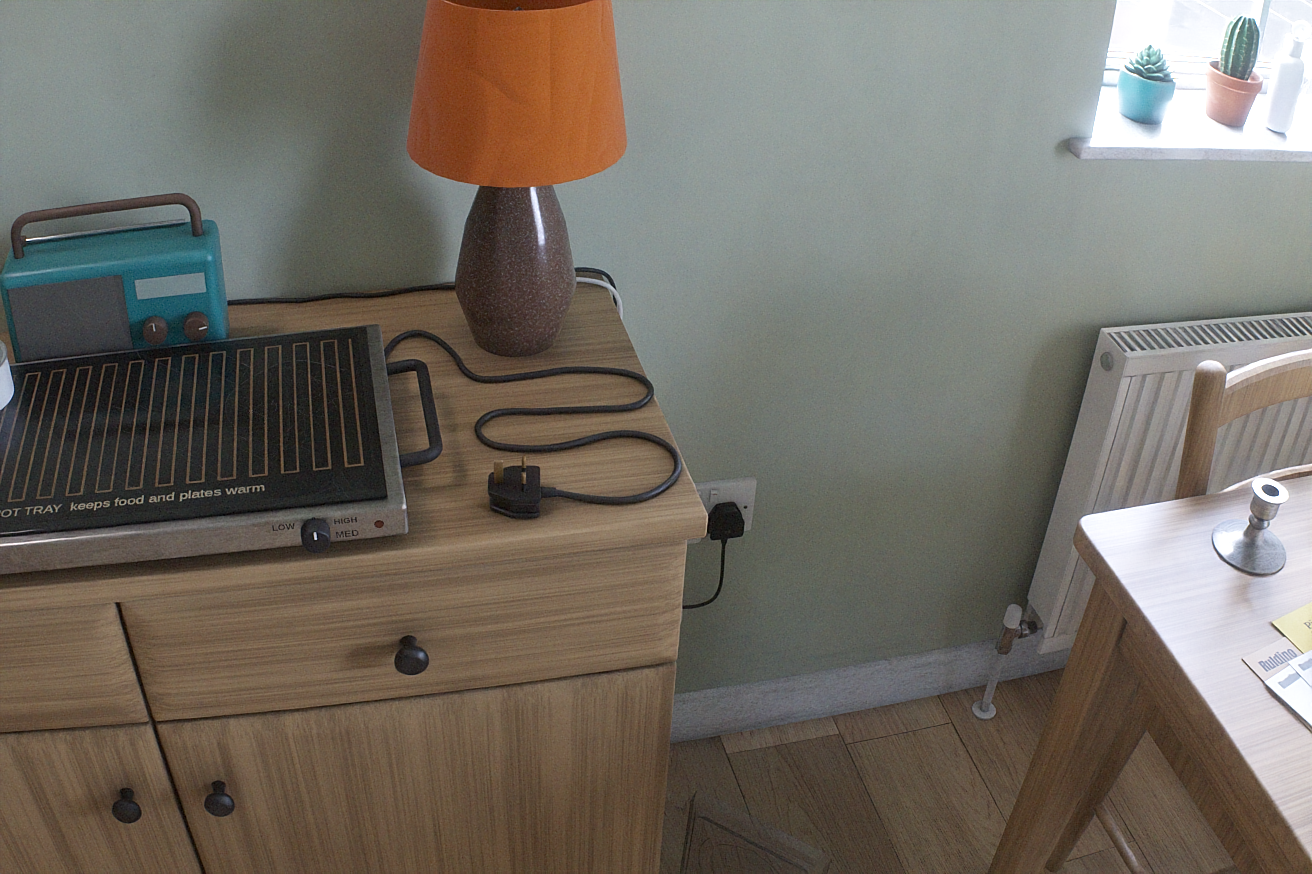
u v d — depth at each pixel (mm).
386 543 1097
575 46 1139
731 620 1903
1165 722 1514
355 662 1152
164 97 1252
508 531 1123
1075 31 1502
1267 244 1786
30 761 1116
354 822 1276
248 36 1244
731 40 1399
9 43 1160
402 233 1423
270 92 1286
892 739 2035
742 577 1860
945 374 1751
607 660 1235
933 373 1744
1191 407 1346
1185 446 1369
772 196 1525
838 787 1946
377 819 1281
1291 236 1792
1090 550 1275
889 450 1800
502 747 1266
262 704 1154
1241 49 1645
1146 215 1693
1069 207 1650
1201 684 1109
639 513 1156
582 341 1384
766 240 1557
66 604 1023
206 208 1336
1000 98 1530
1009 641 1986
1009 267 1679
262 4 1230
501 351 1345
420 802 1282
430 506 1142
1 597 1000
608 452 1226
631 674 1262
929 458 1830
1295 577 1240
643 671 1265
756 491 1775
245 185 1335
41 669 1059
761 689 1994
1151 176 1658
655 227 1507
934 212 1599
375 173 1373
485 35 1114
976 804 1927
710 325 1604
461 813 1308
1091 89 1556
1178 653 1142
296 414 1158
